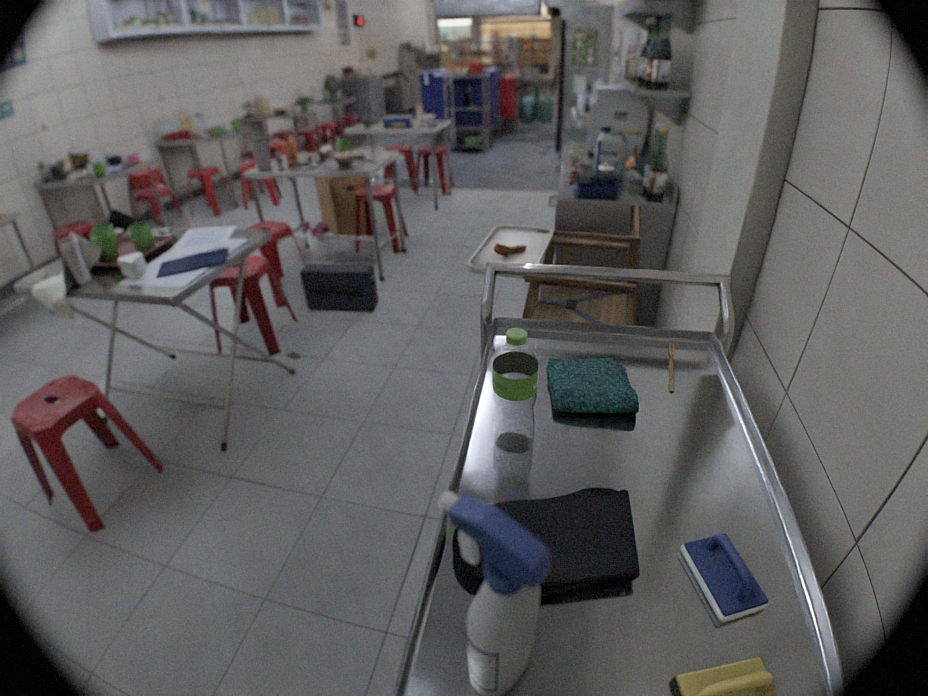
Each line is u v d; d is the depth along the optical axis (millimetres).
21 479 1700
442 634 478
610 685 424
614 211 1748
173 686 1090
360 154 3126
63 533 1492
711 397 782
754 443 680
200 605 1300
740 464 653
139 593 1321
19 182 3286
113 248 1710
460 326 2619
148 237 1768
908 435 444
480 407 787
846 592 505
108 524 1540
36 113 3320
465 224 4076
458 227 4018
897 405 471
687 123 1586
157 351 2322
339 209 3726
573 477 654
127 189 4396
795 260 762
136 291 1467
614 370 822
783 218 816
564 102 5681
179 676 1116
